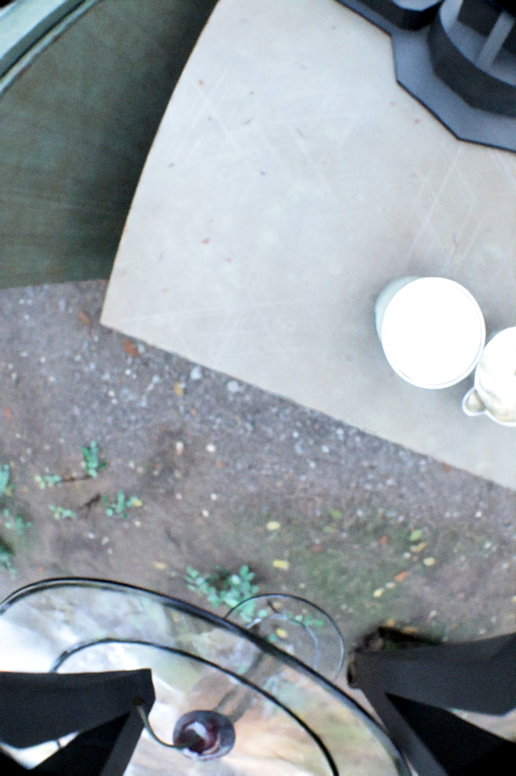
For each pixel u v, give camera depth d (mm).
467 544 1386
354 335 384
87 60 333
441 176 325
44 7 248
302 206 365
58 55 288
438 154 319
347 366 393
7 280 407
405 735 52
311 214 365
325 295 382
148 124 526
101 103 405
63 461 1746
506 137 285
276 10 307
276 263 385
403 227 348
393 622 1551
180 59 494
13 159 326
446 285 254
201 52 340
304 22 306
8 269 401
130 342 1504
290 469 1479
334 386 401
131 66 409
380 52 300
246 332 408
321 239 369
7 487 1916
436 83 289
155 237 406
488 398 344
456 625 1492
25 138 325
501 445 372
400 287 278
